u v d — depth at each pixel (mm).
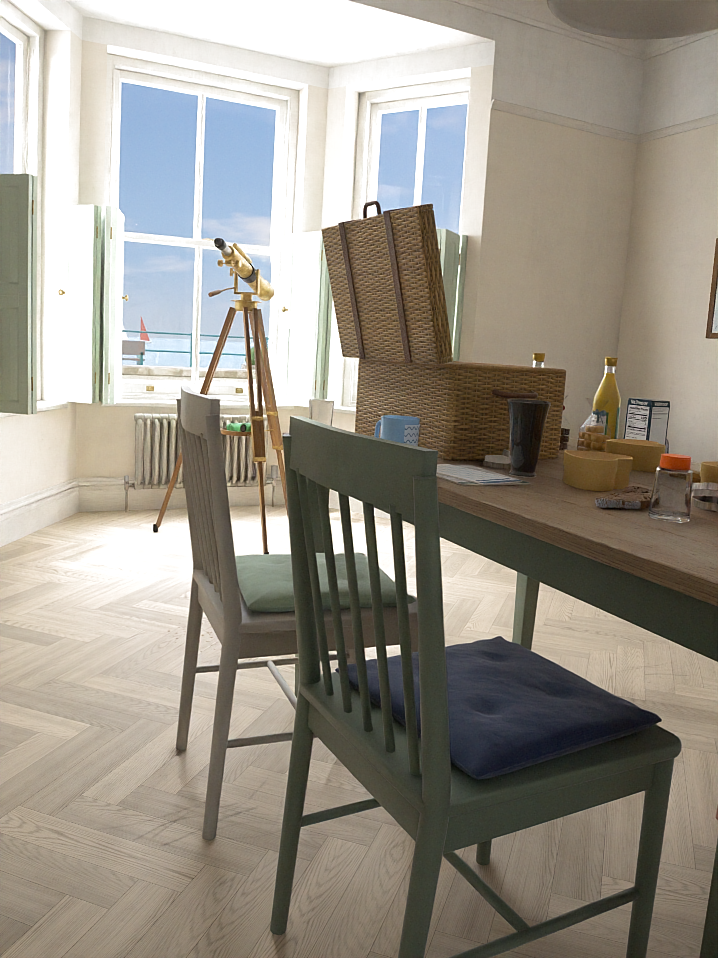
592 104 4335
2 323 3247
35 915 1300
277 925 1296
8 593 2927
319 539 2096
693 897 1441
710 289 4093
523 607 2462
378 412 1987
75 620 2697
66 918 1300
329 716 1152
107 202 4280
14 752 1818
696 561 953
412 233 1619
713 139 4038
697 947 1310
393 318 1779
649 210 4454
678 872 1514
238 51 4310
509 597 3251
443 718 899
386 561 3701
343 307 1981
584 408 4675
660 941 1323
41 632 2567
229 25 3993
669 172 4312
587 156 4378
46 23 3749
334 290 2000
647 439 1953
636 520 1186
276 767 1834
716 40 3991
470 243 4200
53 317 4064
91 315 3922
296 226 4713
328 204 4657
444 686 893
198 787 1729
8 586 3007
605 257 4554
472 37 3978
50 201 3971
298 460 1127
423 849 929
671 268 4324
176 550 3676
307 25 3947
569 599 3268
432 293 1631
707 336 4094
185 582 3200
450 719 1068
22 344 3243
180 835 1553
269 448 4798
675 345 4315
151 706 2101
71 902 1339
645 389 4522
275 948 1267
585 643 2764
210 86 4468
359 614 1052
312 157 4603
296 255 4518
